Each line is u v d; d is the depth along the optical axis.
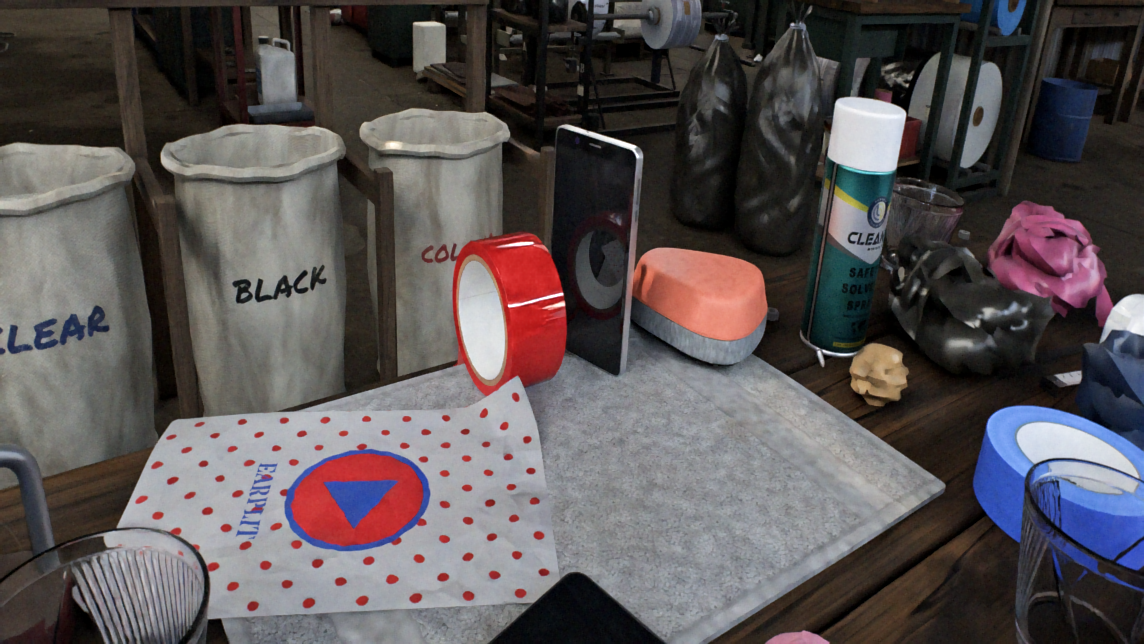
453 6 8.961
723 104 3.353
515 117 4.537
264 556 0.454
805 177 3.219
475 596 0.440
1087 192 4.634
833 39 3.504
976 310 0.689
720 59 3.368
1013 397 0.692
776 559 0.488
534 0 4.288
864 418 0.643
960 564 0.505
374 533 0.478
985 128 4.264
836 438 0.607
